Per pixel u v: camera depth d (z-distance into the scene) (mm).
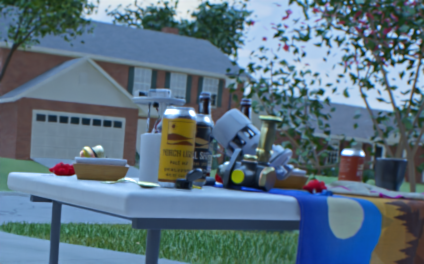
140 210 1061
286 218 1207
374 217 1287
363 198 1319
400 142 6302
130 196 1052
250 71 6105
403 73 6066
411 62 5734
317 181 1374
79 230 9949
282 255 6636
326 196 1302
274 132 1321
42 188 1375
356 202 1276
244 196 1159
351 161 1801
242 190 1348
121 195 1068
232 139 1532
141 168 1462
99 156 1397
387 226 1309
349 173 1808
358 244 1280
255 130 1521
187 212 1103
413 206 1348
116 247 7148
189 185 1172
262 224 1237
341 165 1828
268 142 1323
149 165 1438
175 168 1213
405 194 1473
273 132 1319
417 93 6794
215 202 1123
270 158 1479
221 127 1539
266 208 1175
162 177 1230
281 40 5653
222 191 1254
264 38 5977
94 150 1396
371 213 1283
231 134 1526
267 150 1327
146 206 1064
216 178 1647
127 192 1059
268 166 1338
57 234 1577
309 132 6605
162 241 7922
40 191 1386
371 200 1306
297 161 6782
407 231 1337
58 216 1569
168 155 1215
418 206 1355
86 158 1360
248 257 6409
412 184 6006
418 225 1353
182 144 1205
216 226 1190
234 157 1344
